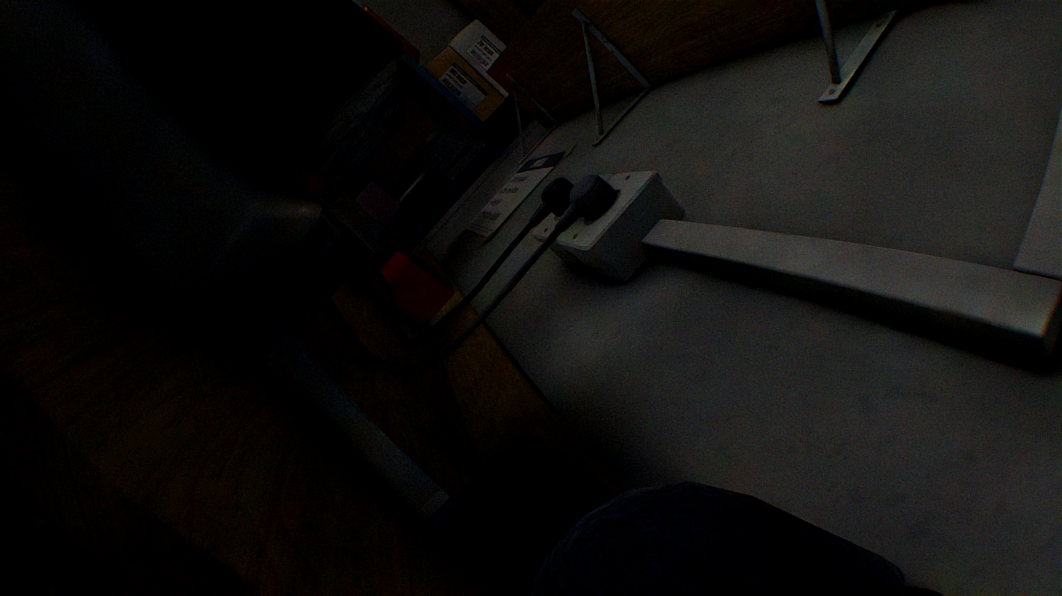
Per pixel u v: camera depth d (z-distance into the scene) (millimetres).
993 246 170
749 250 287
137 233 161
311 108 172
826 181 302
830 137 329
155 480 105
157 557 97
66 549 499
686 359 299
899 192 240
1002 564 98
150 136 157
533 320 521
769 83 476
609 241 408
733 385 255
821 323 233
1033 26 199
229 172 171
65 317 115
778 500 188
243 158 168
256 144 169
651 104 761
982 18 250
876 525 146
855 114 320
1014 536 100
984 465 125
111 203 157
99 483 90
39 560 363
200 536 103
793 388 222
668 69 747
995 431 128
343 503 176
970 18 263
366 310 498
